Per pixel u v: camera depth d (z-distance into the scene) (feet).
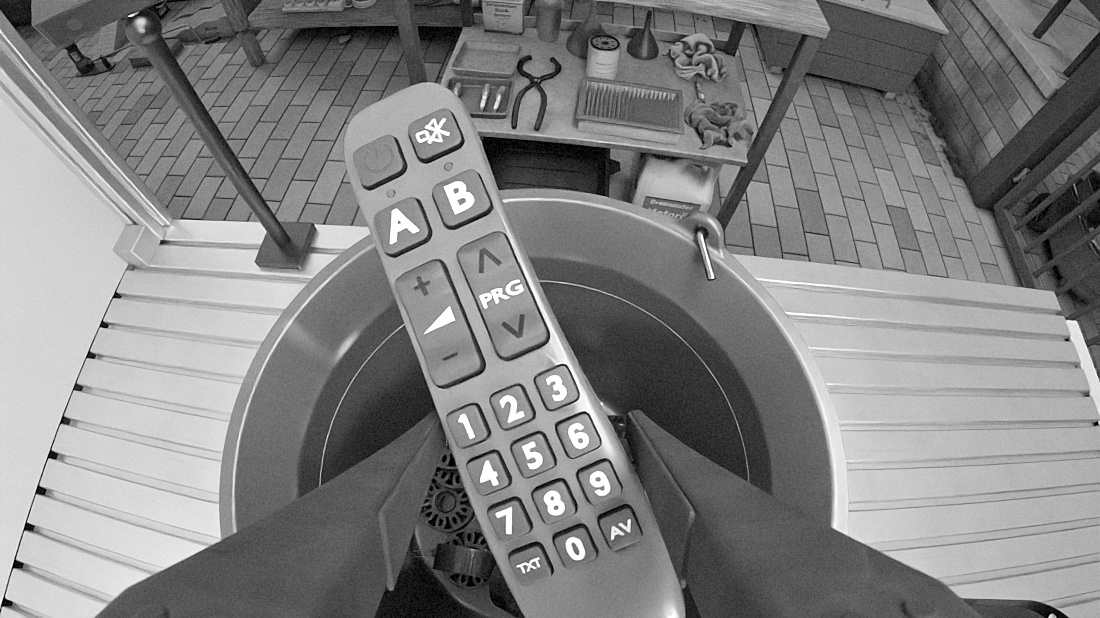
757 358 0.882
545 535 0.421
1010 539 1.287
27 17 7.550
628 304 1.094
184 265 1.723
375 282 0.927
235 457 0.694
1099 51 3.485
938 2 6.025
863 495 1.383
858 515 1.353
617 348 1.258
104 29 6.660
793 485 0.774
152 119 5.853
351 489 0.301
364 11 5.938
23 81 1.048
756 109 6.056
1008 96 4.821
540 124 3.363
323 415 0.905
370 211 0.479
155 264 1.722
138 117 5.884
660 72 3.769
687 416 1.168
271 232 1.635
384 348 1.041
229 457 0.692
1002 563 1.250
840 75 6.249
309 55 6.446
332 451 0.944
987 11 4.982
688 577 0.284
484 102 3.453
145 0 0.846
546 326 0.468
